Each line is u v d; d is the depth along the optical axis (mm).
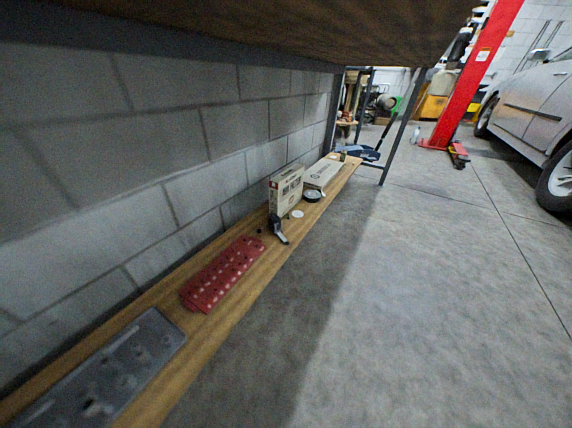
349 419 520
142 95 492
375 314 756
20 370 468
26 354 468
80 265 500
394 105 3689
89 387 402
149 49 416
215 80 651
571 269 987
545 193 1482
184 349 479
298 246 1039
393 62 980
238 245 762
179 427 496
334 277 888
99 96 427
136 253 617
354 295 818
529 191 1707
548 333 724
